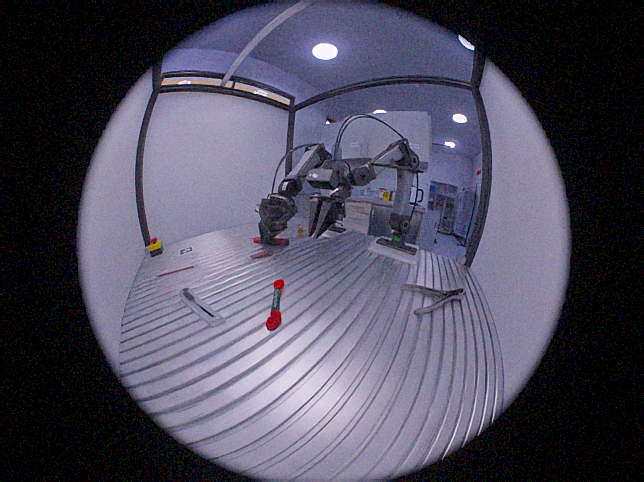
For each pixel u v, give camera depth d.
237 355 0.157
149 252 0.363
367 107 2.119
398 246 0.559
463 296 0.261
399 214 0.510
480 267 0.341
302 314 0.277
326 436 0.060
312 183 0.328
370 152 1.494
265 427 0.061
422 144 1.088
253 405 0.088
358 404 0.103
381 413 0.085
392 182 1.703
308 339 0.210
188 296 0.215
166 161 0.363
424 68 0.573
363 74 1.110
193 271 0.338
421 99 1.305
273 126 0.799
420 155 1.151
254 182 0.864
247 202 0.870
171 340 0.123
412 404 0.088
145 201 0.328
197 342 0.149
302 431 0.065
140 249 0.294
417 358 0.157
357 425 0.073
